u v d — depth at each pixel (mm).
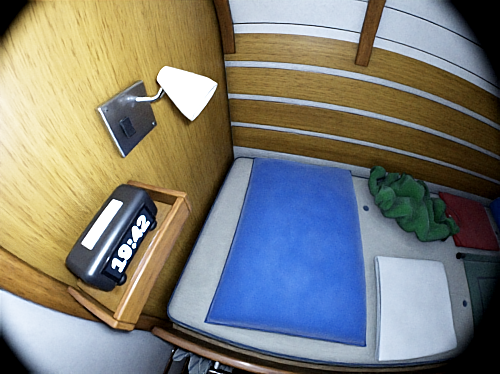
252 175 627
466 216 508
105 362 272
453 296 348
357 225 462
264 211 488
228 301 374
